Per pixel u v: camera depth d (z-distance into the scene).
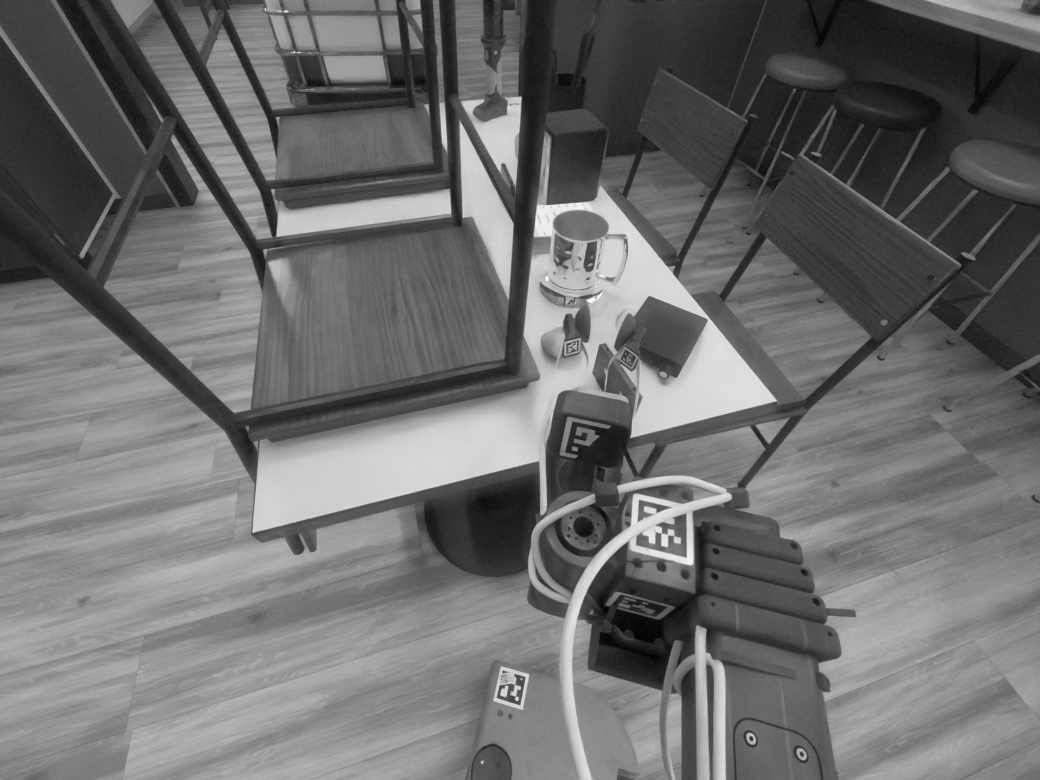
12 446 1.387
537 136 0.363
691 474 1.373
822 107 2.150
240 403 1.509
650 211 2.347
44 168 1.742
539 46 0.315
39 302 1.806
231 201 0.684
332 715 0.981
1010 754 0.962
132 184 0.467
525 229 0.427
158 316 1.768
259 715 0.978
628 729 0.976
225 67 3.629
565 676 0.149
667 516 0.203
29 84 1.755
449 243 0.785
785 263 2.079
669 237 2.196
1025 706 1.017
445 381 0.568
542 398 0.621
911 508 1.317
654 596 0.215
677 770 0.934
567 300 0.734
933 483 1.371
